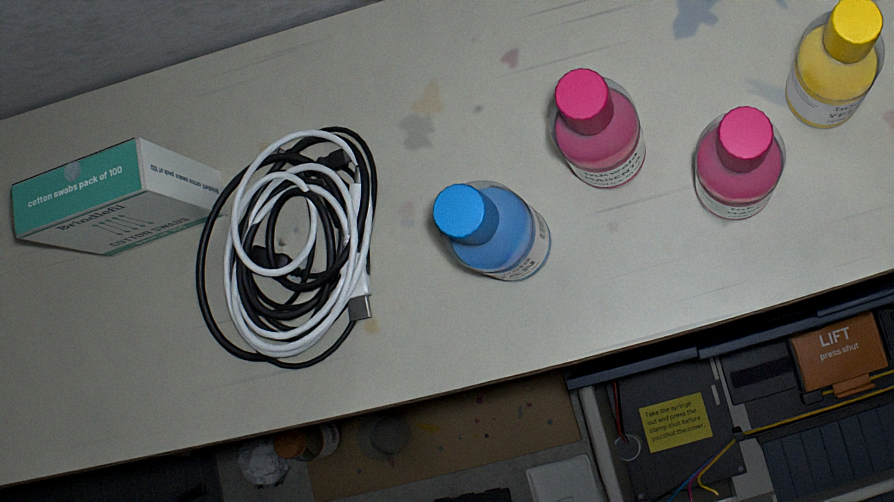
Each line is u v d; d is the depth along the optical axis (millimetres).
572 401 928
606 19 489
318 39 489
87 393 424
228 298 428
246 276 427
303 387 426
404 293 442
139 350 432
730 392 879
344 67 483
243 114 475
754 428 823
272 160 450
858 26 359
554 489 895
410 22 491
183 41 471
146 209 399
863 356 829
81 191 375
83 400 423
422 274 446
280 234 453
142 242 443
